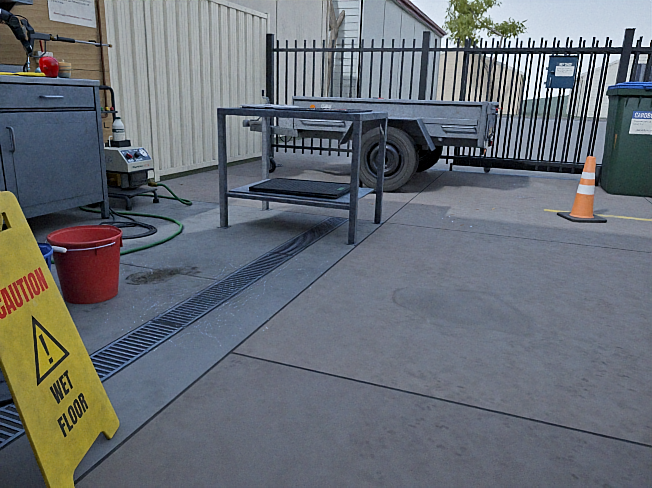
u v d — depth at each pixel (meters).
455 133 4.539
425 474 1.173
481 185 5.235
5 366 0.968
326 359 1.673
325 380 1.549
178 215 3.570
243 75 6.161
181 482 1.127
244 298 2.153
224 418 1.353
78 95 3.076
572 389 1.541
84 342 1.737
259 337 1.811
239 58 6.029
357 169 2.872
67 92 3.000
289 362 1.647
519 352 1.759
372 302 2.151
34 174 2.856
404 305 2.130
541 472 1.190
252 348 1.731
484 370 1.634
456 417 1.387
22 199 2.806
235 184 4.863
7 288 1.021
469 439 1.299
